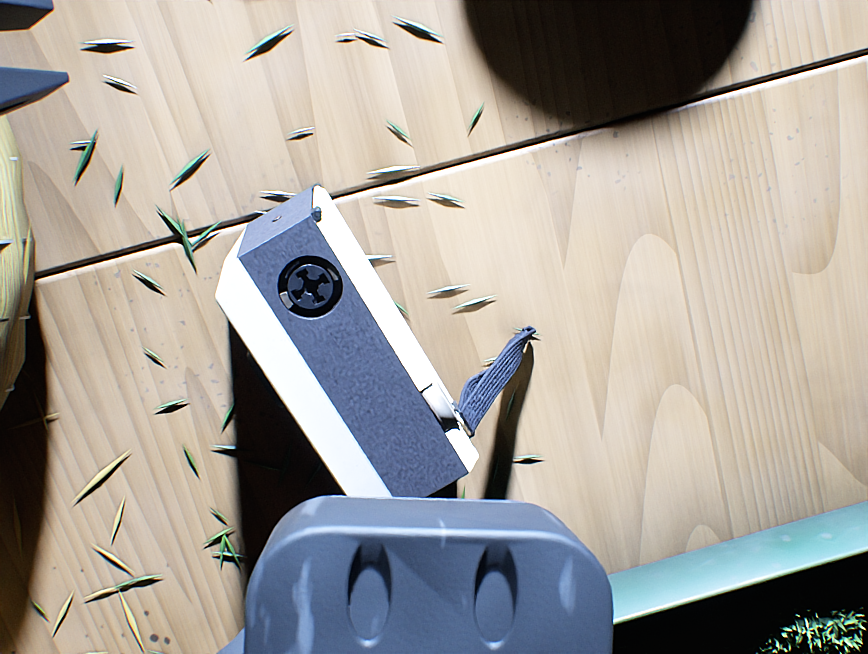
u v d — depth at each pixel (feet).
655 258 1.434
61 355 1.377
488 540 0.452
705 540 1.566
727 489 1.546
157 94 1.300
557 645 0.454
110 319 1.371
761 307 1.472
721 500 1.550
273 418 1.435
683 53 1.360
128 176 1.323
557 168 1.383
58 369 1.382
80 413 1.402
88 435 1.411
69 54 1.275
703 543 1.567
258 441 1.442
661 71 1.363
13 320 1.237
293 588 0.446
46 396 1.390
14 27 0.589
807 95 1.394
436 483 1.273
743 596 1.573
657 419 1.501
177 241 1.358
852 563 1.563
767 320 1.478
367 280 1.198
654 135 1.386
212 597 1.499
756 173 1.416
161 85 1.297
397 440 1.252
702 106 1.383
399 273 1.398
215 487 1.453
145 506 1.449
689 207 1.419
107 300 1.364
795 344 1.493
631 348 1.466
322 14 1.296
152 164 1.323
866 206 1.448
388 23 1.308
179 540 1.469
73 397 1.395
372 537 0.448
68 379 1.387
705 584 1.479
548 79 1.350
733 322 1.473
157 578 1.481
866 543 1.476
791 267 1.460
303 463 1.458
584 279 1.430
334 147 1.343
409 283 1.404
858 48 1.385
